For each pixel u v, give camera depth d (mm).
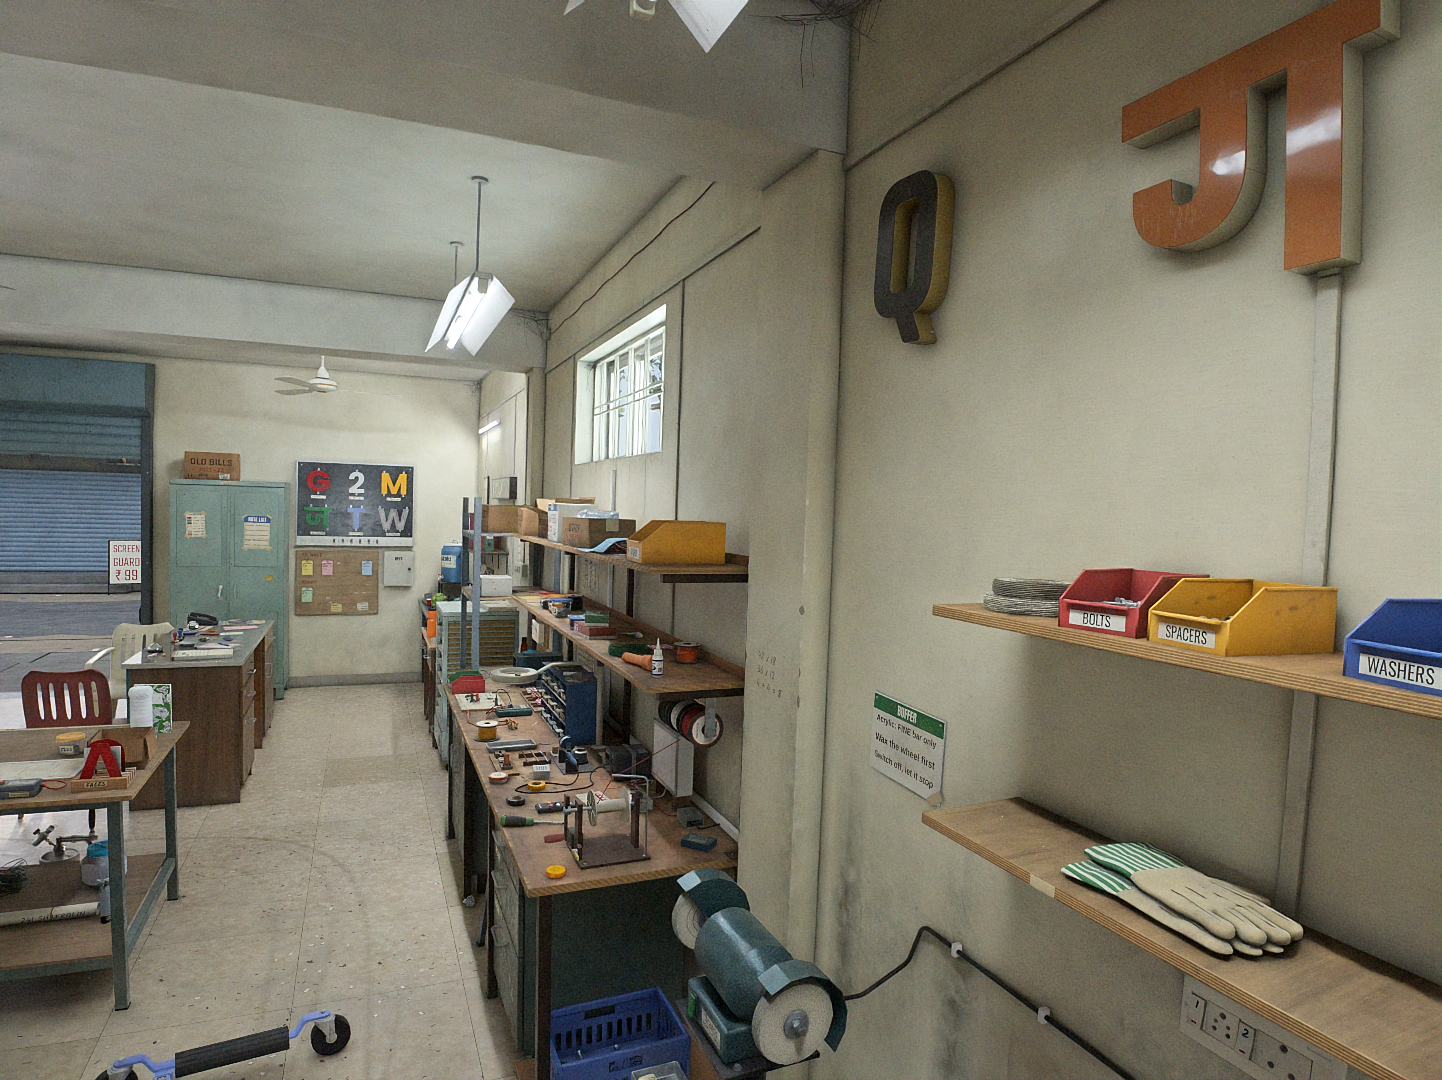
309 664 7642
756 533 2154
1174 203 1066
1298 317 960
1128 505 1188
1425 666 676
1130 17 1178
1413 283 844
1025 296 1382
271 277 4393
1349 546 906
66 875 3235
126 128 2570
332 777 5194
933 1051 1569
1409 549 849
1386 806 863
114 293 4178
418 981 3007
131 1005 2742
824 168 1886
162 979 2910
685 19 1227
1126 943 1172
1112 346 1216
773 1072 2017
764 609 2105
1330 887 914
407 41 1513
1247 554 1019
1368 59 880
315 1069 2492
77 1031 2579
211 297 4363
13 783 2576
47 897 3044
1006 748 1411
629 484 3460
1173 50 1113
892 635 1726
